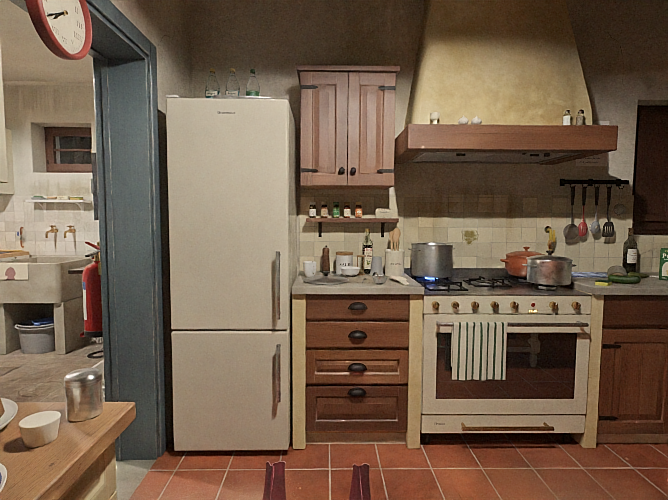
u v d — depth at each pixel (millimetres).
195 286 2064
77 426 805
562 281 2215
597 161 2727
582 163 2727
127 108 1990
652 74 2696
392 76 2376
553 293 2204
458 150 2154
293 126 2385
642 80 2698
